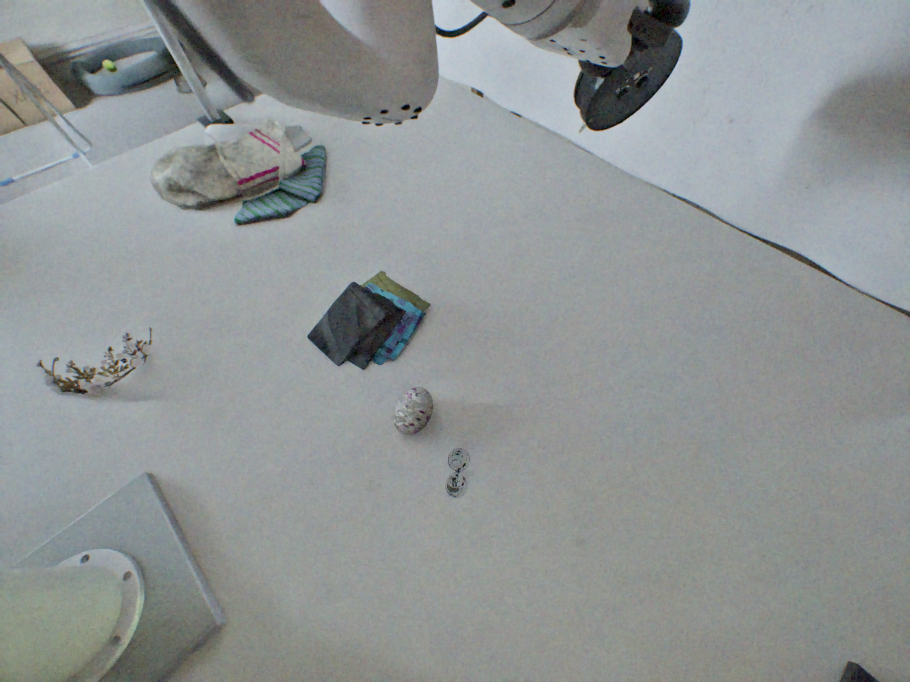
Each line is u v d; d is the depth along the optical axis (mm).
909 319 563
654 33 310
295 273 638
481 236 671
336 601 403
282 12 161
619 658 375
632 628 386
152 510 439
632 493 450
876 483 450
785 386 514
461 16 825
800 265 620
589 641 382
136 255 667
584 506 444
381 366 544
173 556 414
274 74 187
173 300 614
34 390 539
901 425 484
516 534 431
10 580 308
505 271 629
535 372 534
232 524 444
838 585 401
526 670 372
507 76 823
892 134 480
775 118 547
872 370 523
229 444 492
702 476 458
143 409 520
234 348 566
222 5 157
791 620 387
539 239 664
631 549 421
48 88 2222
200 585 401
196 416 513
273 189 730
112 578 392
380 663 377
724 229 665
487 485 459
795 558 414
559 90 762
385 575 414
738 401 505
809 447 473
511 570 414
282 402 520
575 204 707
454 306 595
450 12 833
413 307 572
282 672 375
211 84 2477
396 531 436
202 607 390
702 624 387
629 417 497
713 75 567
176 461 483
